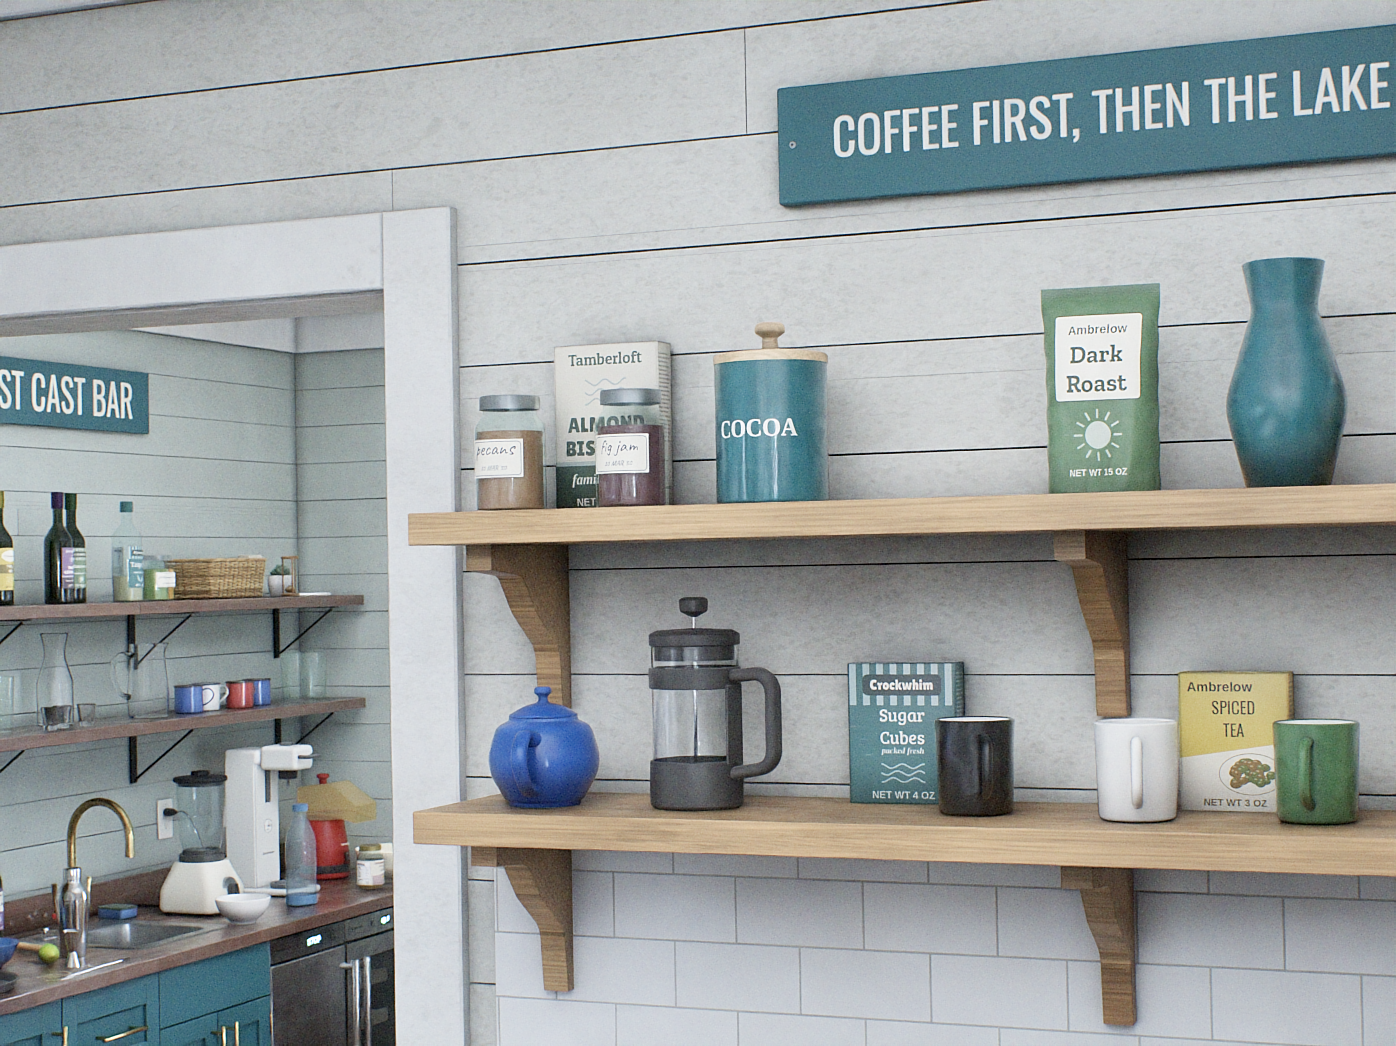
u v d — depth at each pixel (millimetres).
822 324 2547
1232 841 2132
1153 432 2275
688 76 2612
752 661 2576
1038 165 2434
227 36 2853
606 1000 2633
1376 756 2315
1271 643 2356
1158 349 2403
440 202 2734
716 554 2594
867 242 2527
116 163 2916
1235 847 2131
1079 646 2433
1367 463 2320
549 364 2677
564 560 2653
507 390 2698
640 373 2576
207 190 2862
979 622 2475
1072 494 2193
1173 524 2155
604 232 2651
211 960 5978
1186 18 2394
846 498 2535
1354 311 2326
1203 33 2388
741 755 2448
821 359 2414
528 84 2691
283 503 7470
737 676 2426
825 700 2543
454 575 2702
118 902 6558
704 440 2601
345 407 7476
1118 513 2175
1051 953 2433
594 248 2656
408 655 2723
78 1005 5476
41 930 6060
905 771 2452
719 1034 2579
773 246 2570
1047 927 2435
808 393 2397
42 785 6328
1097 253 2429
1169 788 2238
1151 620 2403
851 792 2473
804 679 2552
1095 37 2431
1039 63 2434
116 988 5610
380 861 6889
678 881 2600
